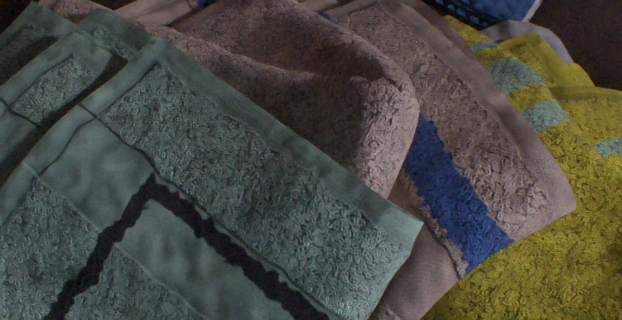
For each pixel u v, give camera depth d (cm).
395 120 57.0
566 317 55.7
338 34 62.1
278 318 56.6
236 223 57.8
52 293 60.5
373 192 55.8
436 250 56.5
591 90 62.8
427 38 62.9
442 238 56.5
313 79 60.0
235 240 57.7
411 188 58.0
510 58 62.4
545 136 59.3
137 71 62.2
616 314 55.1
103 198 60.1
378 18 65.1
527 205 56.2
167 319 58.5
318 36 62.6
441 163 57.7
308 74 60.2
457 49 61.9
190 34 66.5
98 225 60.0
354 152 57.4
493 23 68.5
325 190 56.4
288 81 60.4
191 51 63.9
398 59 61.9
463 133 58.1
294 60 62.6
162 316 58.6
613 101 62.4
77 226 60.3
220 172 58.8
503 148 57.1
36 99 62.6
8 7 69.0
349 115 57.7
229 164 58.8
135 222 59.5
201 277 58.1
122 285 59.4
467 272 56.5
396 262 55.9
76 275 60.2
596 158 58.7
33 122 62.2
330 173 56.6
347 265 55.7
